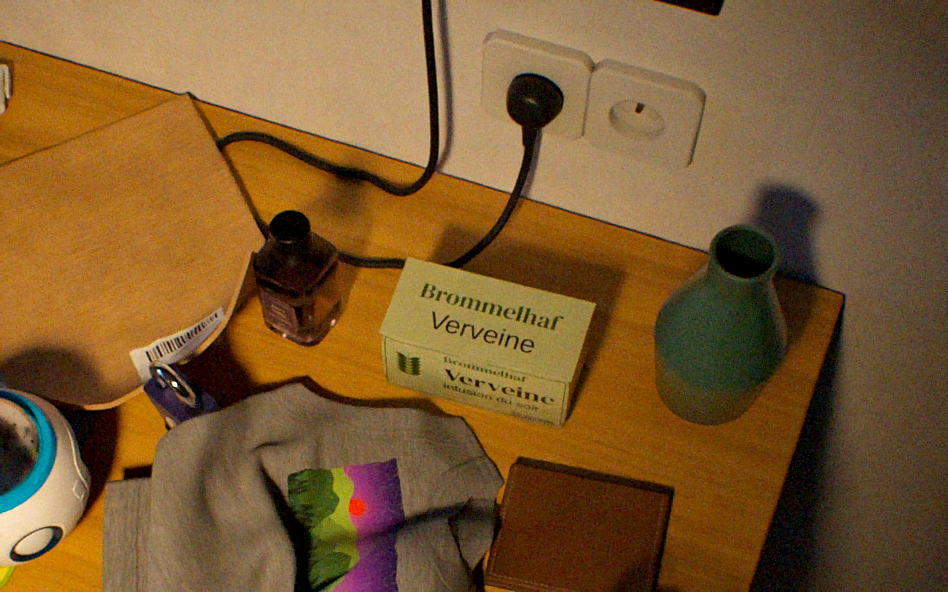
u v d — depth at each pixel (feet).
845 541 4.776
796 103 3.235
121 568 3.320
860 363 3.943
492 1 3.322
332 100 3.843
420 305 3.443
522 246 3.792
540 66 3.387
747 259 3.222
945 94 3.057
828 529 4.752
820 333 3.650
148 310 3.713
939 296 3.595
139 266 3.773
